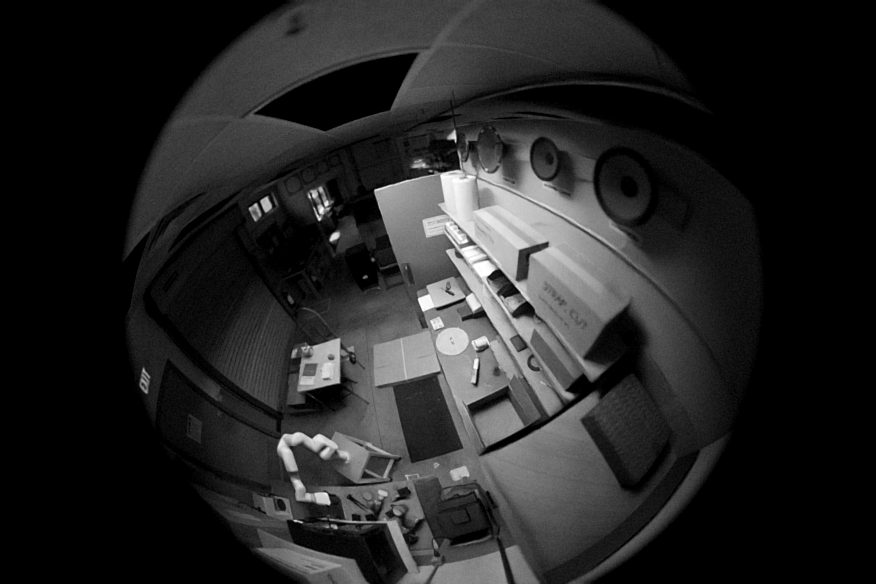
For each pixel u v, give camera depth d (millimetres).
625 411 380
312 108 493
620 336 616
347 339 3115
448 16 134
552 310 663
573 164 576
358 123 1302
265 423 1672
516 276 864
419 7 93
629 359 532
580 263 611
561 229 824
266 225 3139
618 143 356
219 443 707
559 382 739
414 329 3085
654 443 244
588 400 527
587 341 514
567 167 612
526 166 870
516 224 931
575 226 729
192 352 860
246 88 111
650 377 419
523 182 954
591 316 476
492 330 1794
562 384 719
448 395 2252
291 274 3429
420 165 9719
